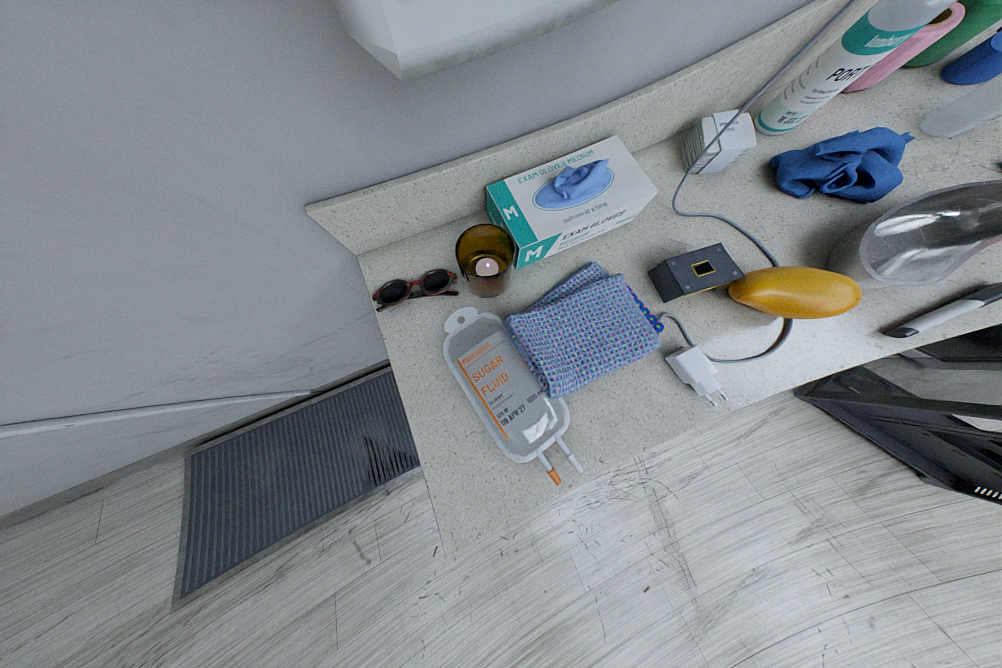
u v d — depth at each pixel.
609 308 0.339
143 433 0.804
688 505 1.078
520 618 0.980
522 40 0.108
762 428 1.165
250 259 0.348
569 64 0.285
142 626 1.008
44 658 1.006
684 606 0.999
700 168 0.423
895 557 1.064
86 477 0.988
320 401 1.138
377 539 1.042
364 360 1.018
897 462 1.144
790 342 0.351
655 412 0.324
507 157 0.332
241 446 1.090
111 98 0.203
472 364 0.302
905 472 1.136
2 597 1.049
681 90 0.368
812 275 0.314
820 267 0.382
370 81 0.228
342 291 0.498
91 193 0.245
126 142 0.221
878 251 0.386
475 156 0.318
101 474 1.025
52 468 0.795
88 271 0.305
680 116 0.415
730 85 0.408
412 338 0.352
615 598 0.997
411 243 0.396
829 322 0.359
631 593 1.002
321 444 1.087
